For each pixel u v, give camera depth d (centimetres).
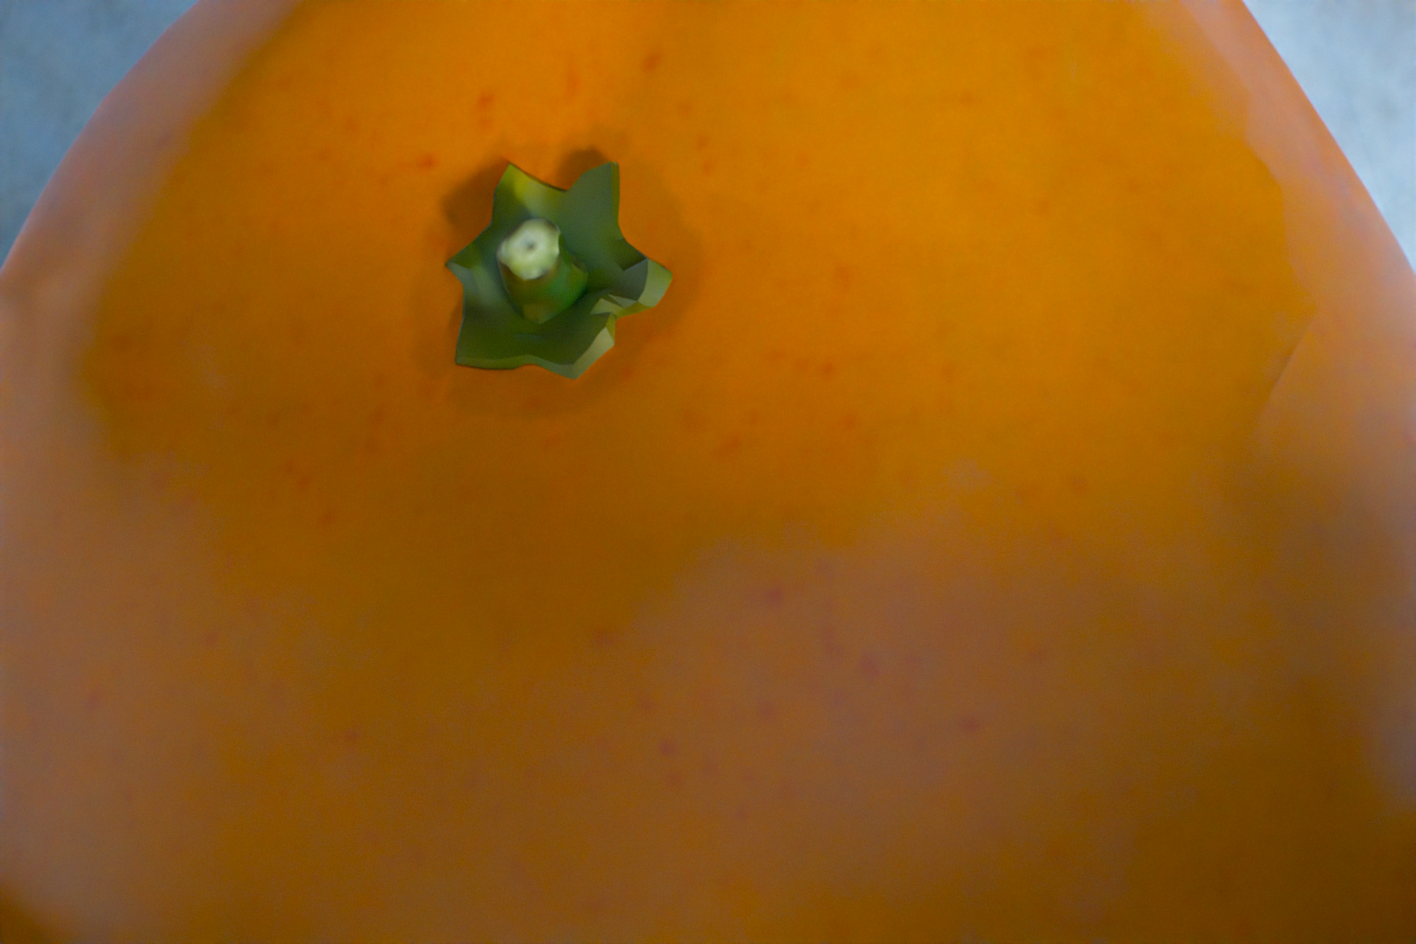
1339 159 12.3
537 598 10.7
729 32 11.6
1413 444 11.6
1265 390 11.1
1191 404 11.0
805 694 10.5
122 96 12.9
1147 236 11.2
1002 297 11.0
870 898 10.4
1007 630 10.6
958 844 10.4
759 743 10.5
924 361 10.9
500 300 11.5
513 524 10.9
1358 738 11.0
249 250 11.8
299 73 12.1
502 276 11.4
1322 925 10.9
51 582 11.7
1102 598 10.7
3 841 11.7
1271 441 11.1
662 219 11.4
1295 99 12.3
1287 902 10.8
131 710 11.3
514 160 11.8
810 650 10.6
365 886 10.6
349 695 10.8
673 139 11.5
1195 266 11.2
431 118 11.9
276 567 11.2
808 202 11.2
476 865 10.5
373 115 11.9
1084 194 11.2
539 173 11.7
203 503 11.4
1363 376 11.5
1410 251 28.0
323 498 11.2
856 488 10.8
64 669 11.6
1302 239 11.6
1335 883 10.9
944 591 10.6
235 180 12.0
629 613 10.7
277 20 12.4
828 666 10.6
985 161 11.2
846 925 10.3
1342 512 11.1
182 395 11.7
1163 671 10.6
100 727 11.4
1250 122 11.8
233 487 11.4
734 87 11.5
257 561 11.2
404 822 10.6
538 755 10.6
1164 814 10.5
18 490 12.0
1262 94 12.0
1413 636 11.3
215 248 11.9
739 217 11.3
